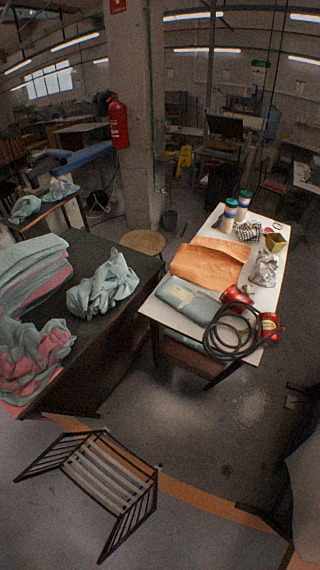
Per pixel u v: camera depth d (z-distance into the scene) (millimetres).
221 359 702
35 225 2349
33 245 772
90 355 822
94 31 2381
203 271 946
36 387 553
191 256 1006
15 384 519
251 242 1080
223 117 2173
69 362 644
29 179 1768
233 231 1142
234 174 2229
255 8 1333
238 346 695
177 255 1011
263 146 2761
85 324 759
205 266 964
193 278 902
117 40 969
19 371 506
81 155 2235
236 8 1428
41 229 2334
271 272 866
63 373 617
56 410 718
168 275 943
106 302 765
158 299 862
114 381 1251
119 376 1299
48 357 599
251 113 3416
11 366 502
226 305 760
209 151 2541
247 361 677
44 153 2873
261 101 3353
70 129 3719
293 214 2689
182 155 3326
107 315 796
